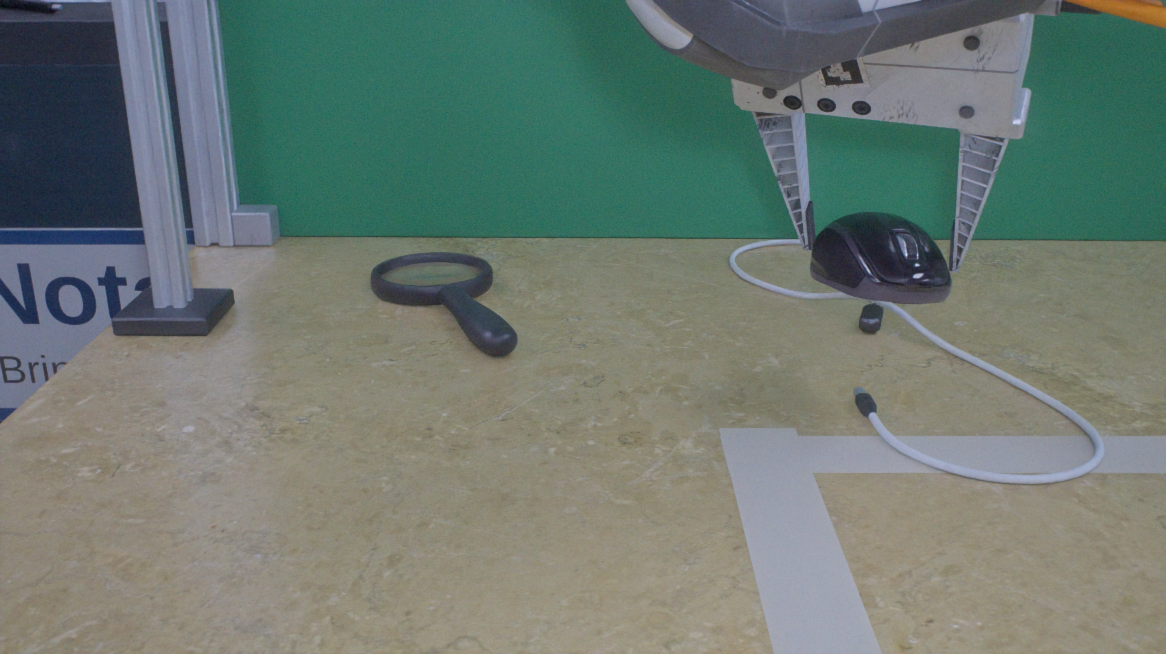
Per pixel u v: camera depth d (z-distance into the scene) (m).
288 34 0.876
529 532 0.510
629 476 0.558
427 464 0.569
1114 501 0.535
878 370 0.679
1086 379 0.667
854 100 0.494
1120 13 0.302
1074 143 0.897
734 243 0.917
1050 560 0.489
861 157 0.904
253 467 0.566
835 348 0.711
